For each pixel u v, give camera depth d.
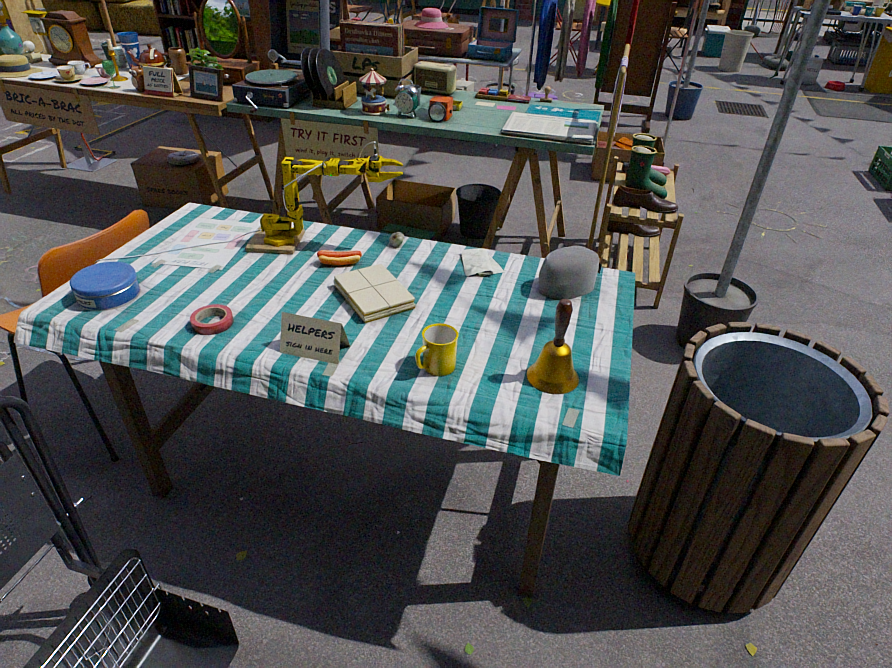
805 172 4.566
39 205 3.709
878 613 1.730
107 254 1.860
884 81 6.518
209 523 1.906
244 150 4.582
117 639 1.465
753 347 1.622
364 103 2.859
